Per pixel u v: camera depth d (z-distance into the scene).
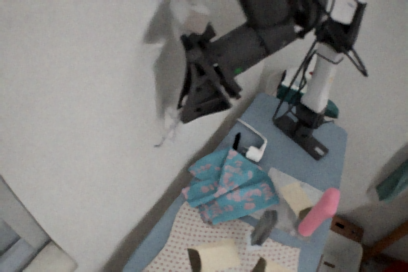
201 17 0.244
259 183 0.621
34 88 0.213
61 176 0.297
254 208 0.570
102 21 0.251
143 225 0.621
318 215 0.459
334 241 1.224
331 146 0.762
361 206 1.171
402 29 0.639
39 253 0.337
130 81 0.345
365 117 0.914
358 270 1.022
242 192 0.603
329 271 1.225
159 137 0.497
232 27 0.578
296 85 0.909
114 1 0.251
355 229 1.180
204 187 0.613
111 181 0.409
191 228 0.544
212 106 0.368
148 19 0.316
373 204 1.115
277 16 0.260
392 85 0.768
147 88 0.389
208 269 0.477
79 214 0.362
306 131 0.722
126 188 0.464
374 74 0.794
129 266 0.470
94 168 0.354
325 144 0.767
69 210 0.336
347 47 0.464
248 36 0.300
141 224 0.606
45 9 0.184
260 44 0.307
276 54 0.996
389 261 1.240
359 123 0.946
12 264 0.312
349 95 0.908
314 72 0.580
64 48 0.225
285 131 0.783
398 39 0.665
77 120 0.286
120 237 0.528
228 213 0.559
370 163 1.010
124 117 0.369
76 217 0.358
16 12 0.161
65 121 0.269
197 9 0.240
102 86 0.300
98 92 0.299
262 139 0.762
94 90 0.291
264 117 0.838
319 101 0.615
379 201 1.011
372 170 1.021
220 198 0.591
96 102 0.303
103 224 0.440
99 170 0.367
